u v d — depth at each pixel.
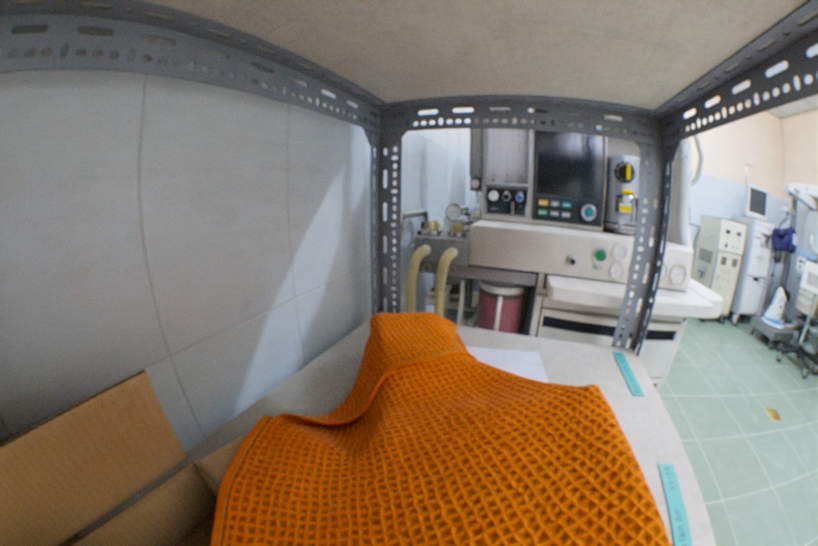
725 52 0.106
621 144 0.758
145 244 0.232
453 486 0.147
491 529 0.106
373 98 0.491
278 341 0.457
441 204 1.272
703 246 1.976
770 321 1.198
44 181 0.104
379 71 0.368
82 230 0.156
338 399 0.376
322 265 0.555
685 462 0.188
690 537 0.096
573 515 0.095
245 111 0.327
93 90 0.126
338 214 0.583
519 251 0.685
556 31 0.210
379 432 0.225
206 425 0.311
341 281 0.623
